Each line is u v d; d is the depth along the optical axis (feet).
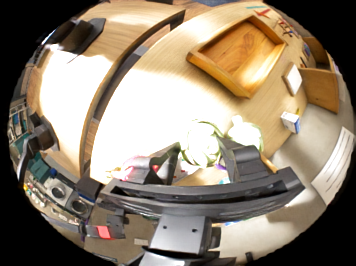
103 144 0.796
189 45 0.505
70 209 2.451
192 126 0.505
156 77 0.604
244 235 0.460
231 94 0.696
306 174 0.487
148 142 0.822
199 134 0.461
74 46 0.273
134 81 0.599
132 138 0.793
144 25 0.386
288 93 0.702
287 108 0.787
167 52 0.523
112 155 0.859
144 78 0.598
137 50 1.879
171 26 0.625
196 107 0.725
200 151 0.393
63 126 0.688
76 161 0.923
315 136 0.572
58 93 0.516
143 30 0.417
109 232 0.261
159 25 0.439
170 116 0.740
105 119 0.696
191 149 0.451
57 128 0.681
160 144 0.840
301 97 0.726
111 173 0.828
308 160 0.558
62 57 0.302
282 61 0.524
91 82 0.569
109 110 0.669
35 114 0.460
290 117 0.701
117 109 0.674
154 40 2.091
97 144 0.791
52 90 0.468
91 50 0.414
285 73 0.562
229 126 0.819
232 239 0.496
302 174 0.542
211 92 0.682
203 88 0.665
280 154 1.006
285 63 0.530
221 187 0.165
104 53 0.469
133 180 0.234
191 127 0.503
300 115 0.856
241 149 0.218
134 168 0.282
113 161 0.895
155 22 0.380
